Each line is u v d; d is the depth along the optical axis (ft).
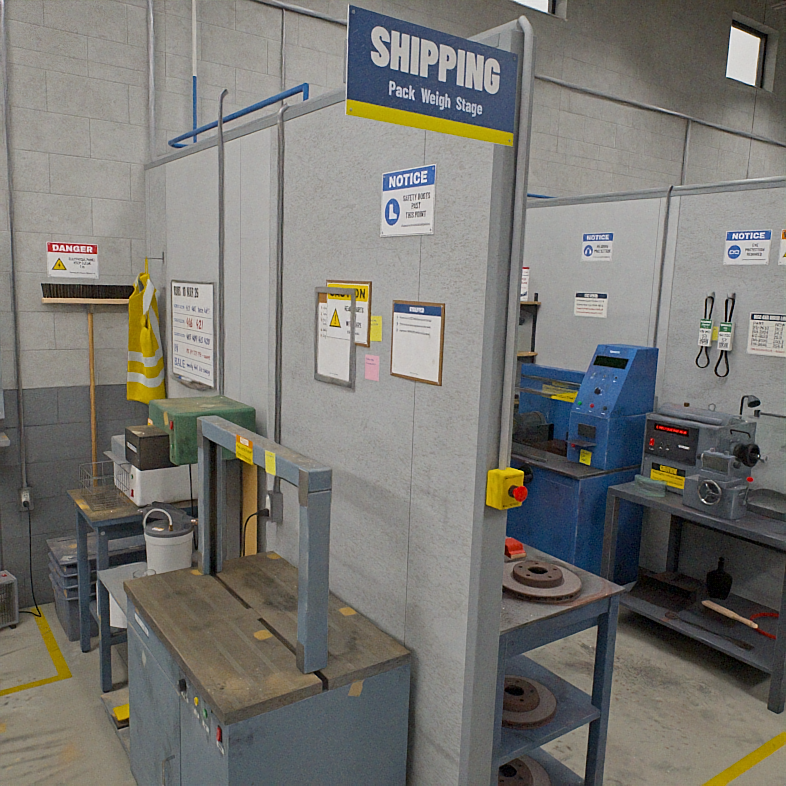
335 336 7.677
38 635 11.807
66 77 11.881
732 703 10.584
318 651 6.289
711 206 13.043
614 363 13.370
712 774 9.005
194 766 6.445
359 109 4.630
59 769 8.661
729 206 12.767
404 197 6.536
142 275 12.176
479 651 6.138
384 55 4.677
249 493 9.495
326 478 6.069
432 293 6.302
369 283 7.075
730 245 12.786
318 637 6.267
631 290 14.548
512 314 5.674
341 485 7.800
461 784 6.374
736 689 10.963
